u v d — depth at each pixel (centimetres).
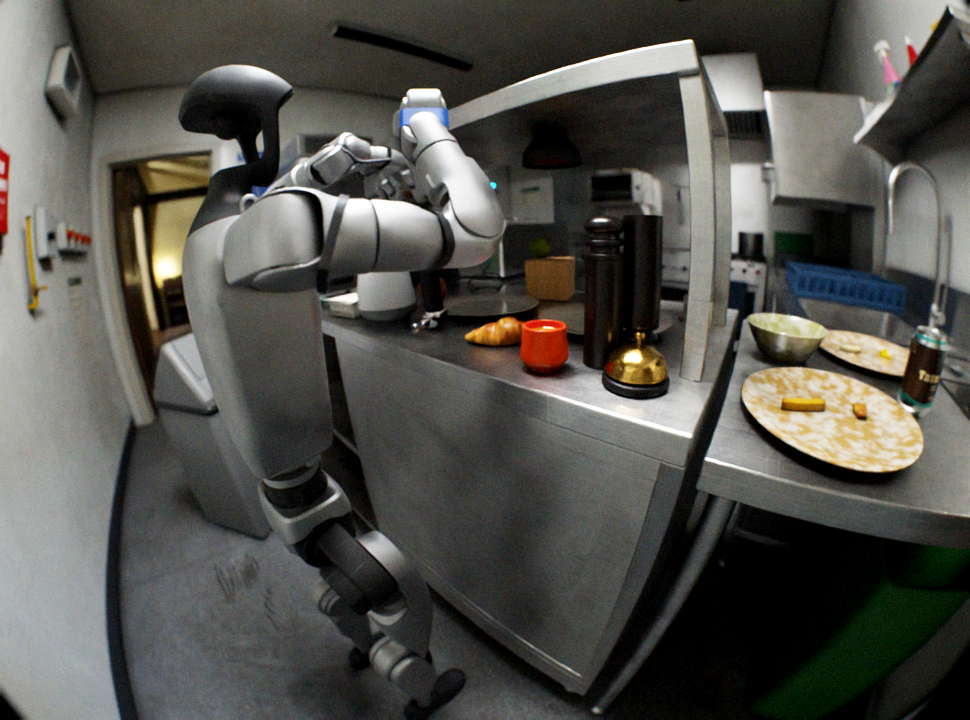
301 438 35.8
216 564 94.8
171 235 554.7
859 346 40.3
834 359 41.3
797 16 93.8
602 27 177.7
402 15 164.7
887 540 32.3
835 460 19.2
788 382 36.1
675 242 310.6
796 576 66.6
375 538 41.5
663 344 52.8
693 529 104.8
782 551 79.3
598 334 44.1
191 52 137.1
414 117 36.1
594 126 54.6
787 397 33.1
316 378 35.2
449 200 33.7
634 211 338.6
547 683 60.8
